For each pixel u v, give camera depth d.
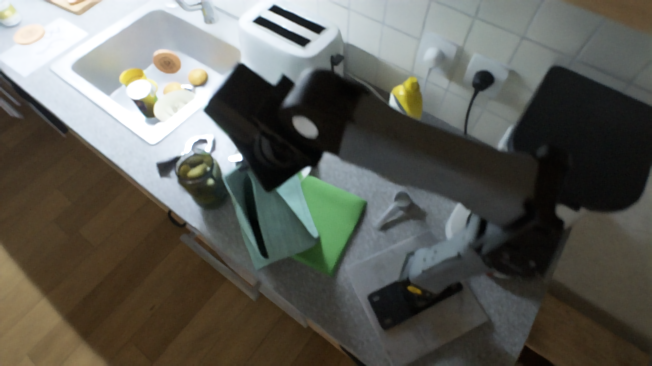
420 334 0.662
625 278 0.950
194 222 0.790
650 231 0.791
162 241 1.725
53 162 1.957
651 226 0.780
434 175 0.306
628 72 0.582
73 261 1.673
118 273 1.645
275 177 0.498
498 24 0.660
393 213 0.785
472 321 0.673
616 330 1.149
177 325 1.532
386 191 0.829
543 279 0.725
